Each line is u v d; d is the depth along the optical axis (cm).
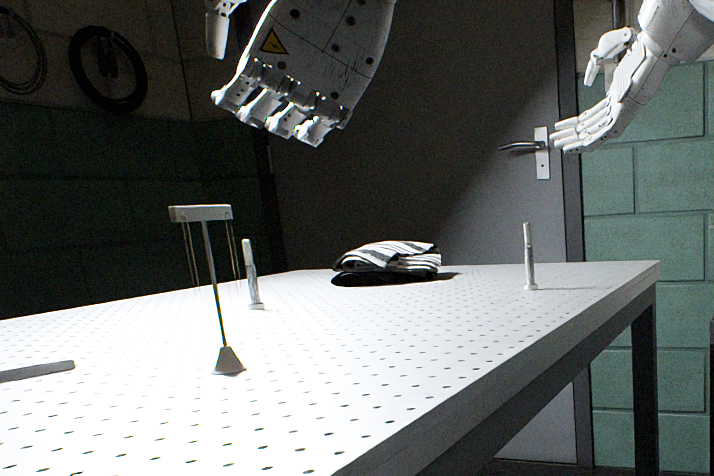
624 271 113.0
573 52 184.0
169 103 222.4
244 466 33.2
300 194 224.1
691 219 185.8
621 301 95.2
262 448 36.2
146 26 213.8
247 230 234.5
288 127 49.9
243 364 56.9
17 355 67.3
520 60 190.3
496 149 198.8
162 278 221.1
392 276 114.1
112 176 203.6
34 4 181.1
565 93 187.3
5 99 175.1
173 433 39.2
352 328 71.9
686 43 68.6
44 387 52.7
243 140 226.2
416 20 197.2
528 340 60.1
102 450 36.9
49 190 185.8
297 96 46.7
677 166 183.7
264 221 231.4
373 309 85.2
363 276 112.9
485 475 212.2
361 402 43.4
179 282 227.6
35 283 182.8
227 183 232.5
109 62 197.5
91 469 34.0
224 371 53.6
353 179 216.4
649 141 184.9
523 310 77.4
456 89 198.3
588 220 195.2
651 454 134.5
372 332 68.7
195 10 220.2
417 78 201.3
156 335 74.7
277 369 54.3
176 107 225.0
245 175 229.9
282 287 119.3
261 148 223.3
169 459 34.8
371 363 54.5
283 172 224.1
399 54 201.3
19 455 36.8
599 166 190.4
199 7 219.5
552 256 201.1
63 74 188.9
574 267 124.9
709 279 188.1
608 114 78.0
